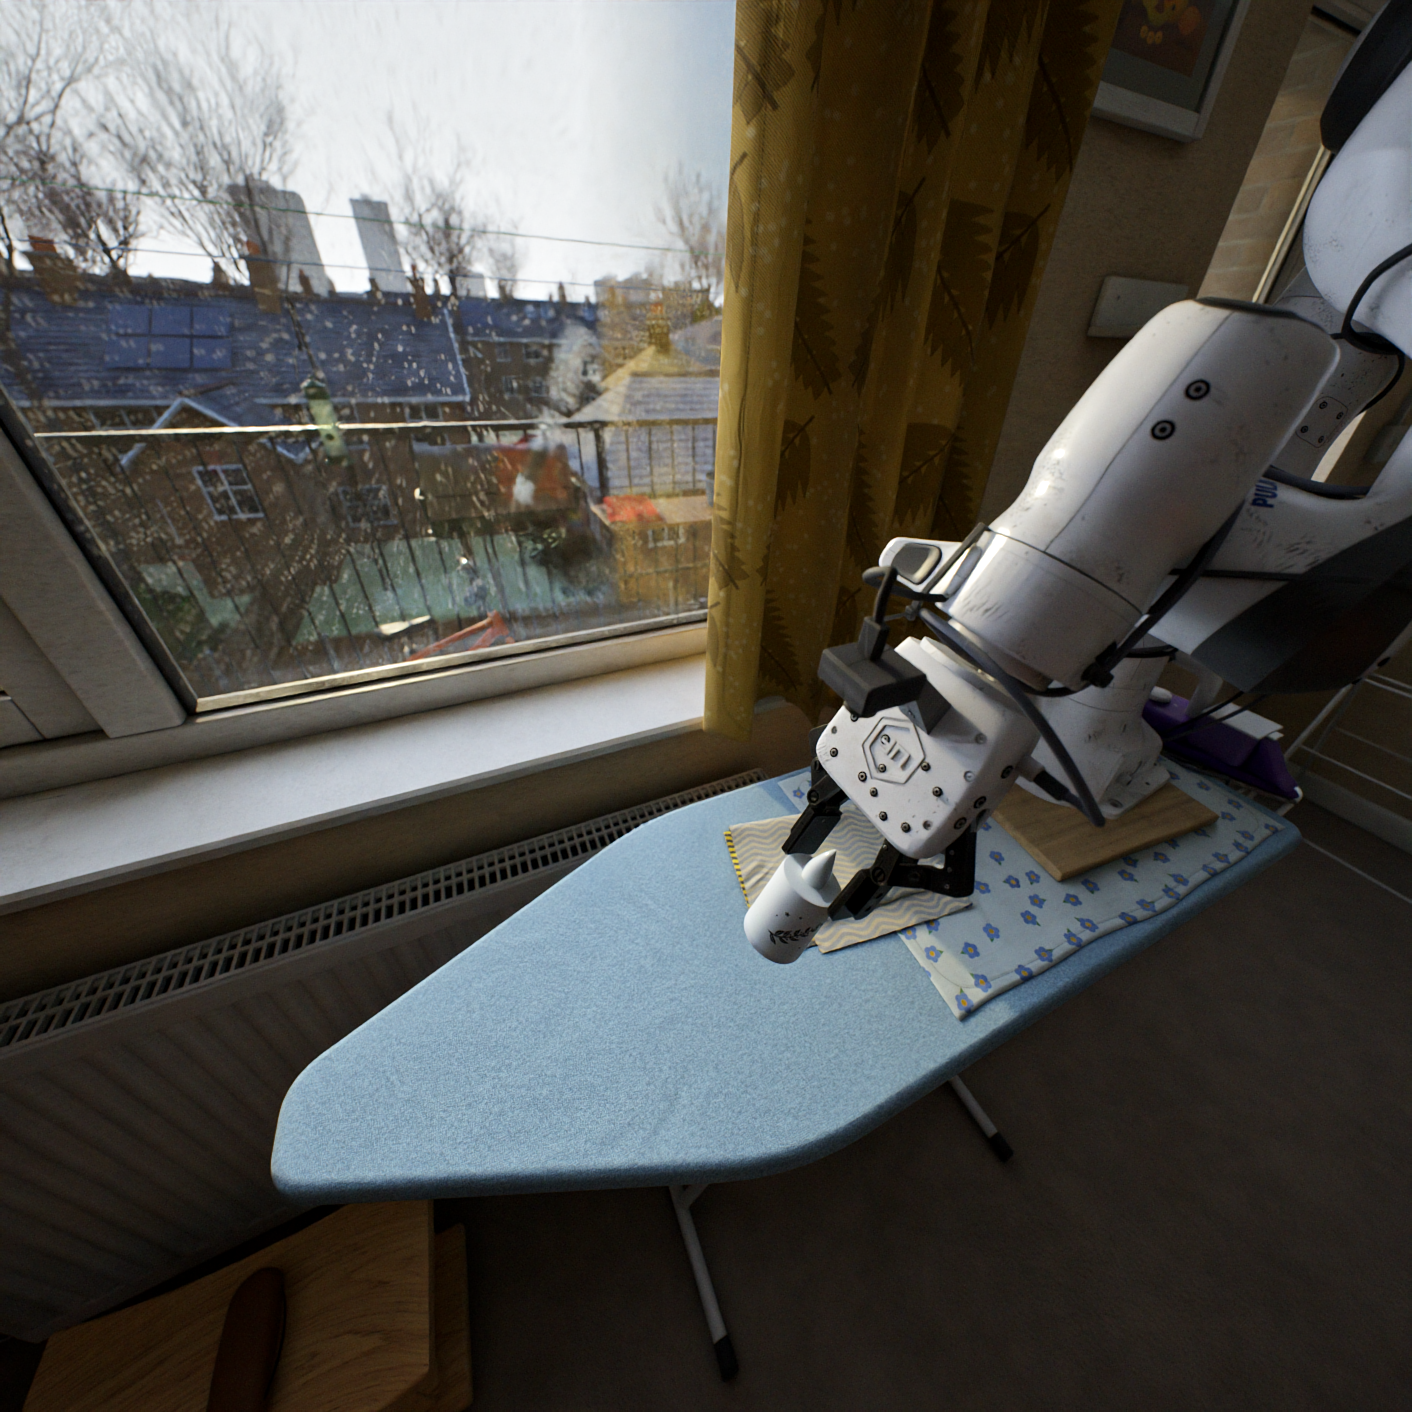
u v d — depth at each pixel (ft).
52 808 2.082
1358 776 6.201
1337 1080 4.040
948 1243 3.248
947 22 1.531
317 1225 2.604
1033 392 2.763
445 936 2.440
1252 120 2.525
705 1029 1.541
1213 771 2.620
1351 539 0.825
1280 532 0.866
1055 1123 3.767
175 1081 2.171
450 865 2.499
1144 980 4.644
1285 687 0.917
